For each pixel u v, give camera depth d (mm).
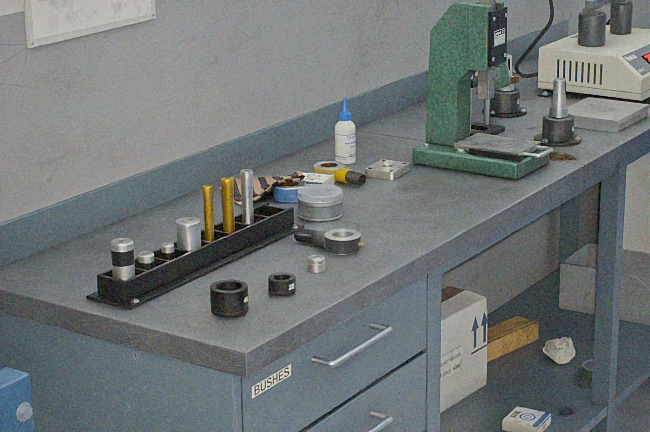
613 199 3293
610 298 3362
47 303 2296
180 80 2794
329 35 3197
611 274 3344
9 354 2386
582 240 4559
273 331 2165
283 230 2599
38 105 2488
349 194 2824
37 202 2522
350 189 2856
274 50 3035
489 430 3325
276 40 3035
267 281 2369
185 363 2169
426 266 2501
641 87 3471
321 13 3158
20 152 2470
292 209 2612
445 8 3607
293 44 3088
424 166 3005
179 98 2800
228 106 2933
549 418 3342
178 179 2817
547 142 3151
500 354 3724
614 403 3472
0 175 2439
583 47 3578
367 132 3279
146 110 2725
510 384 3563
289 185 2815
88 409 2314
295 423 2287
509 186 2861
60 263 2465
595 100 3422
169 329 2178
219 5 2858
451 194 2815
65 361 2315
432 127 3027
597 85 3530
